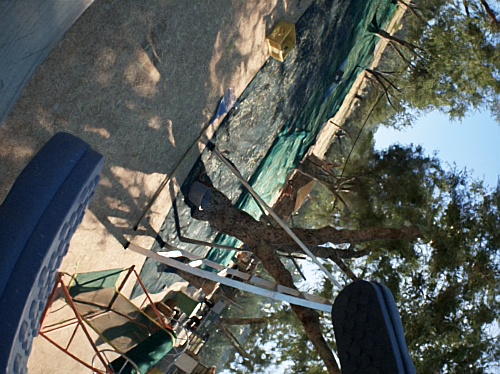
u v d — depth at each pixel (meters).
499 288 2.118
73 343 2.552
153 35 1.436
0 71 0.172
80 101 1.260
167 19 1.440
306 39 3.917
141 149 2.066
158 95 1.864
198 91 2.311
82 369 3.174
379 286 0.074
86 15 0.950
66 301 1.997
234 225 4.095
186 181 3.215
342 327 0.073
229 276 17.148
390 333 0.061
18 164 1.059
